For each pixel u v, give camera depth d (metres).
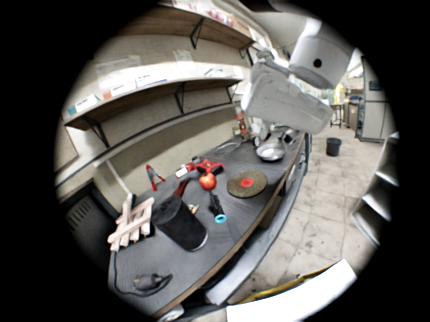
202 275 0.135
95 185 0.323
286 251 0.644
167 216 0.143
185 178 0.548
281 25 1.184
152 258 0.172
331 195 0.879
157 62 0.458
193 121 0.754
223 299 0.335
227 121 0.985
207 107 0.814
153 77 0.372
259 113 0.145
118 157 0.434
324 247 0.509
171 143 0.667
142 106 0.486
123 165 0.461
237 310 0.125
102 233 0.241
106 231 0.272
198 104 0.754
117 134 0.413
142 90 0.339
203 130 0.826
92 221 0.222
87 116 0.206
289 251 0.633
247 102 0.134
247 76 1.107
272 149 0.503
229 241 0.195
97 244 0.179
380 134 0.887
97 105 0.211
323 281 0.115
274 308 0.108
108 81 0.293
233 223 0.237
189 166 0.579
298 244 0.650
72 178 0.230
